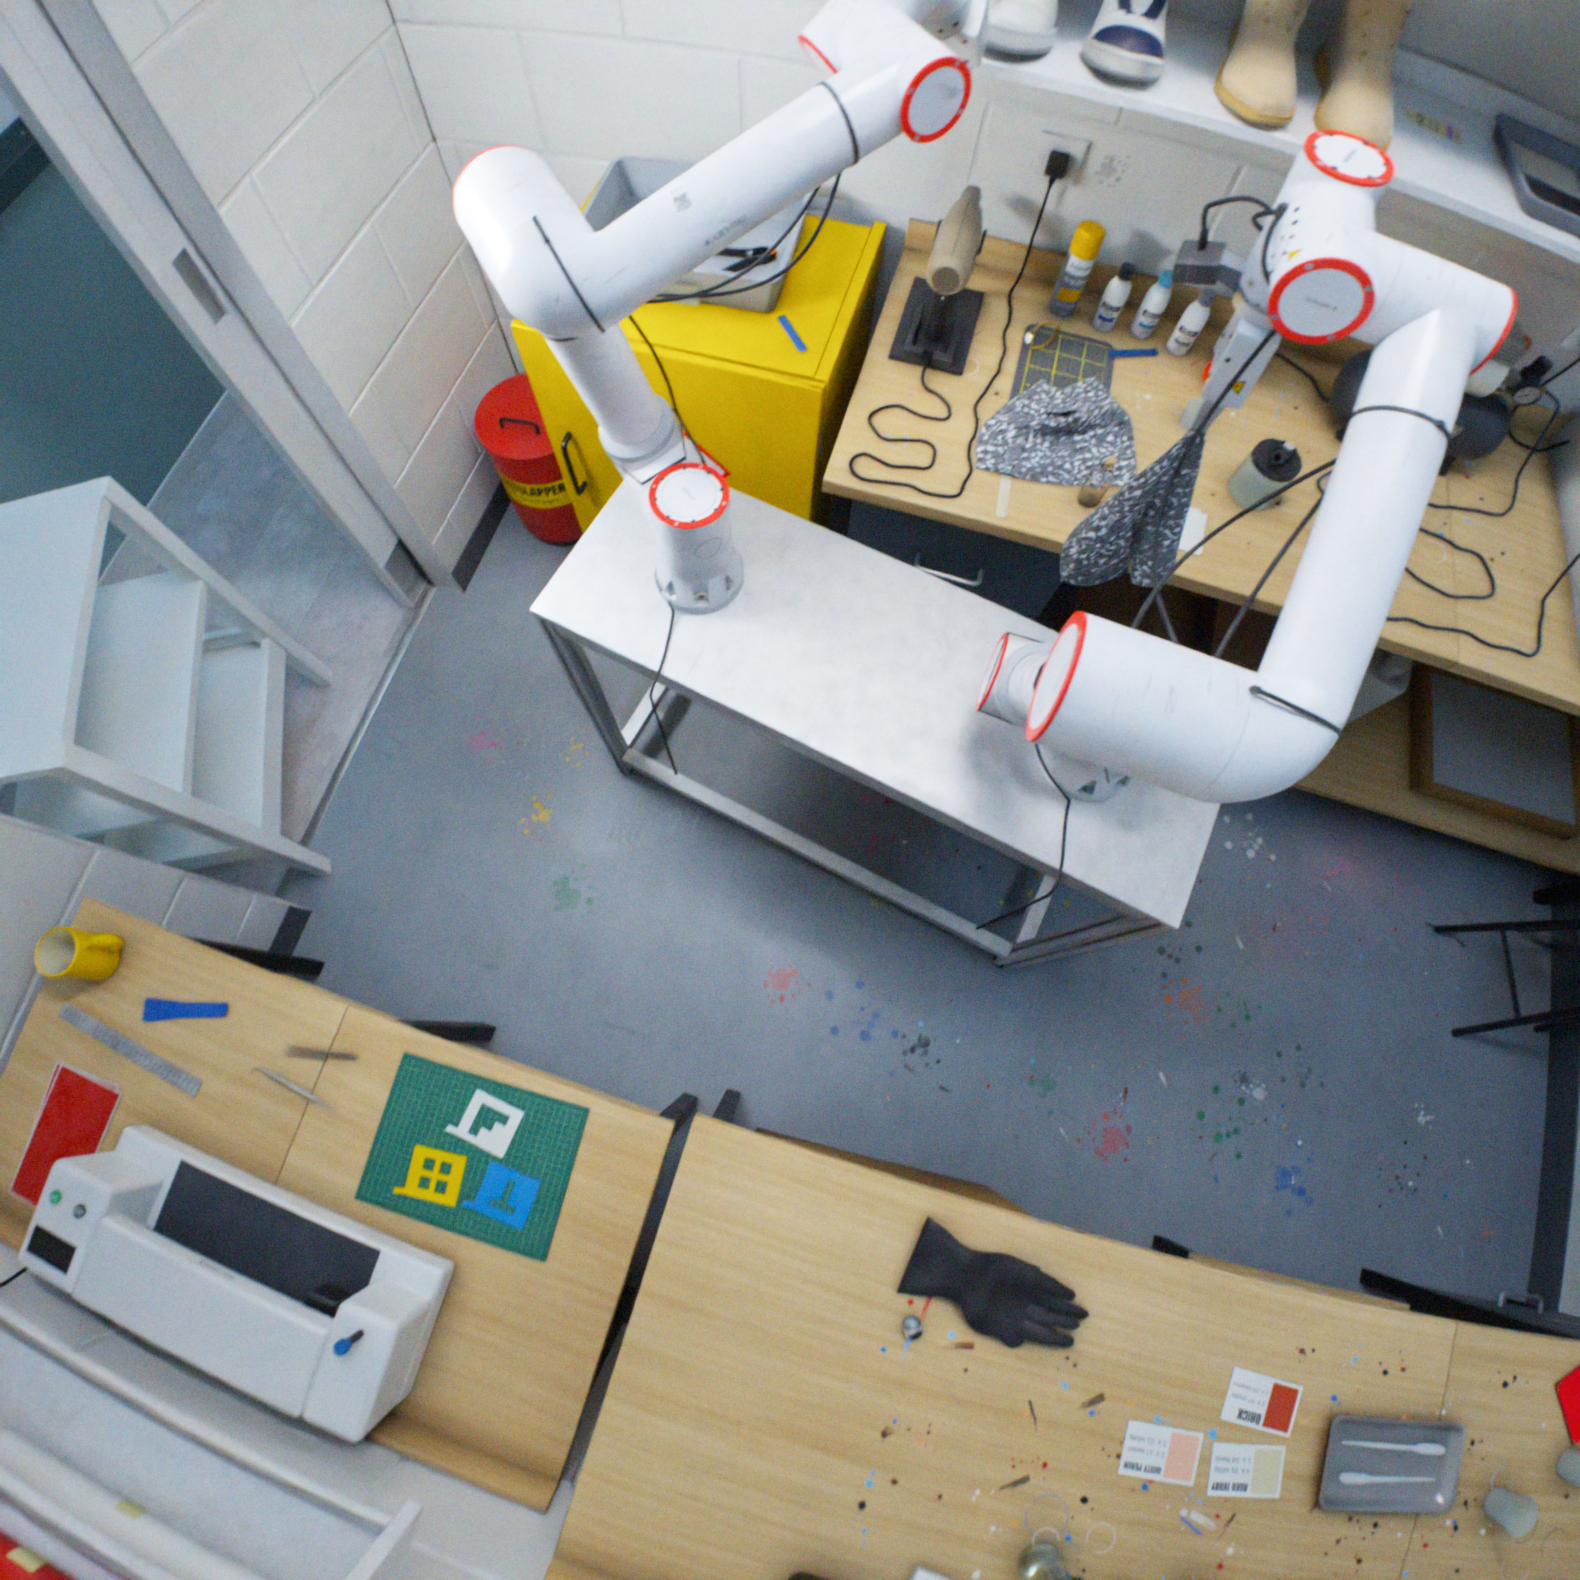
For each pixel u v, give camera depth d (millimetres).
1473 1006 1828
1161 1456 819
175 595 1593
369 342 1555
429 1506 825
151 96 930
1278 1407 831
